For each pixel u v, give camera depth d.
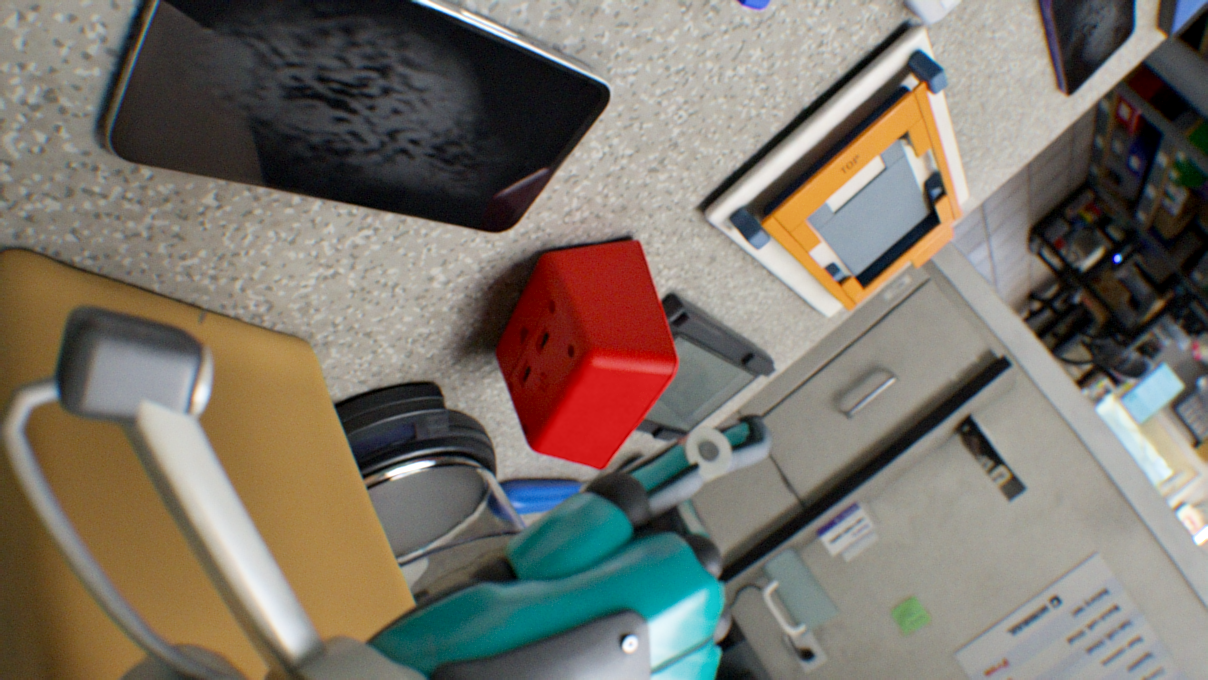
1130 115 2.919
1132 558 1.513
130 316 0.093
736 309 0.461
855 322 1.635
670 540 0.143
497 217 0.268
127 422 0.088
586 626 0.124
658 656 0.133
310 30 0.174
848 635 1.810
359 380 0.317
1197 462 5.627
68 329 0.086
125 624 0.085
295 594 0.191
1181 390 5.818
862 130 0.341
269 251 0.235
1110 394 6.155
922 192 0.444
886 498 1.836
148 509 0.166
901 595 1.767
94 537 0.147
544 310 0.308
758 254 0.396
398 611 0.220
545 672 0.117
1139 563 1.502
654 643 0.132
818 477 1.610
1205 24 2.710
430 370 0.340
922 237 0.471
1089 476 1.601
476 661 0.113
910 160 0.402
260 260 0.235
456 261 0.291
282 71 0.178
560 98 0.238
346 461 0.249
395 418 0.323
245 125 0.185
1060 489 1.629
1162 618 1.449
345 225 0.245
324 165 0.210
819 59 0.306
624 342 0.291
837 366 1.637
